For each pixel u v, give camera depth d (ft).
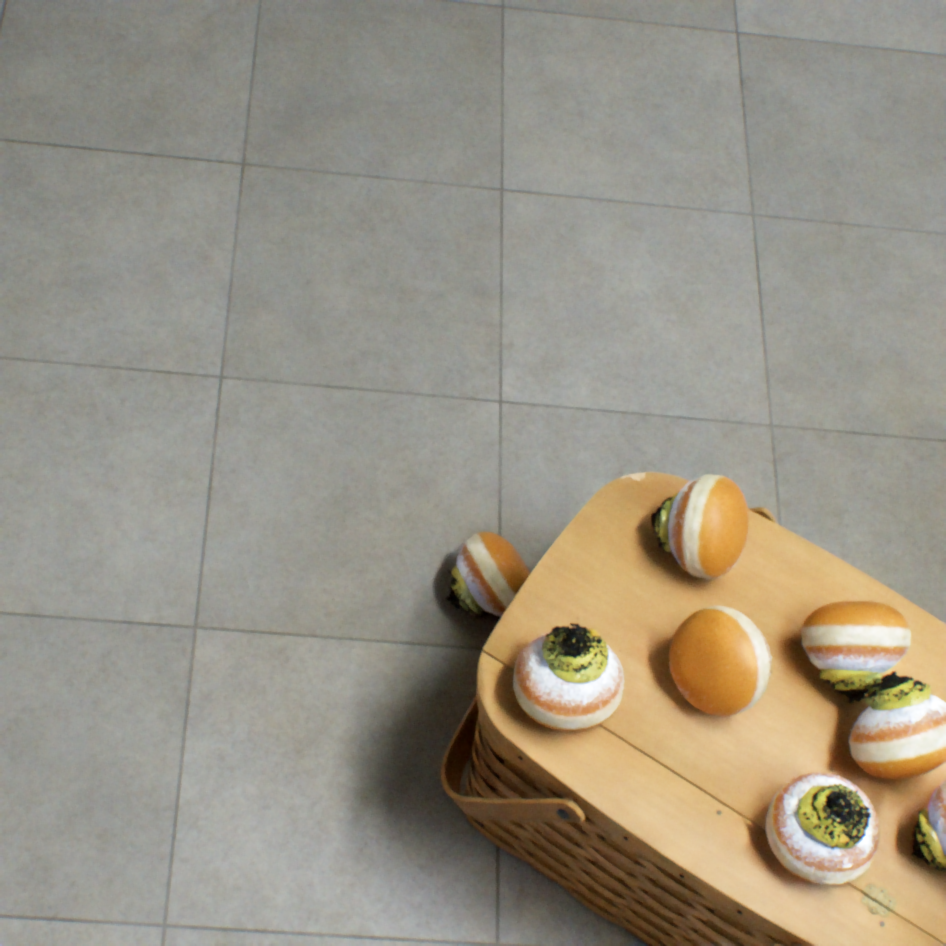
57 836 5.630
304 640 6.086
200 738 5.858
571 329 6.905
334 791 5.823
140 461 6.363
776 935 4.944
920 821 4.925
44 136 7.062
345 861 5.708
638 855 5.109
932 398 6.956
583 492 6.532
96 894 5.552
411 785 5.867
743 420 6.788
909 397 6.944
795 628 5.351
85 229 6.855
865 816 4.814
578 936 5.679
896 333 7.099
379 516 6.372
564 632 4.966
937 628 5.413
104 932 5.496
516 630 5.229
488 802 5.222
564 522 6.456
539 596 5.296
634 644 5.254
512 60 7.594
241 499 6.336
